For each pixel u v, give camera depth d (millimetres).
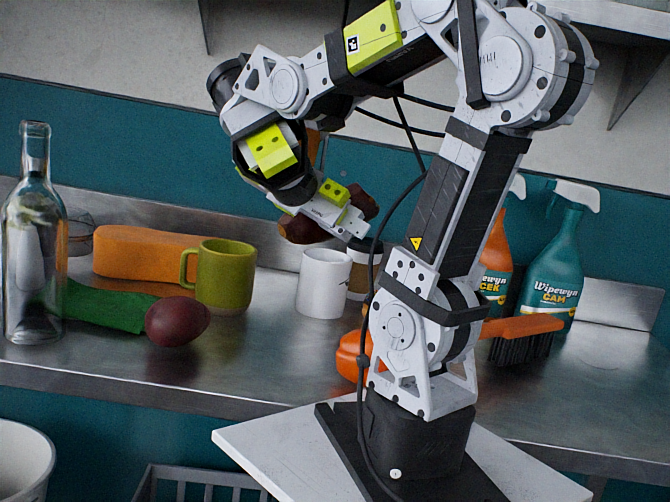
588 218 1262
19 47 1151
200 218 1243
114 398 790
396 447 595
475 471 645
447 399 607
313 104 639
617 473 831
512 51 472
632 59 1134
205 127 1200
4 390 1385
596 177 1235
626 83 1143
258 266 1275
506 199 1134
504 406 894
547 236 1274
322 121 672
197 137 1206
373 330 617
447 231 545
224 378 826
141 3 1128
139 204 1233
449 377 647
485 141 507
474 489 616
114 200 1230
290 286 1199
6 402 1395
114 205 1233
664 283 1309
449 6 502
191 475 1302
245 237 1256
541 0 936
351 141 1211
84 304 918
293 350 941
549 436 836
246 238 1256
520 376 1000
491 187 553
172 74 1168
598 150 1218
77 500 1482
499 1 546
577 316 1316
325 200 803
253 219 1244
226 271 977
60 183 1234
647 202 1252
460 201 532
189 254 1086
